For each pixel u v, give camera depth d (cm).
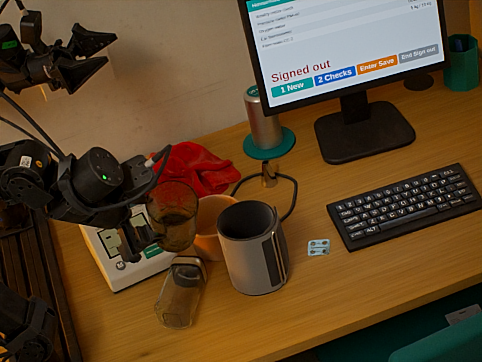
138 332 166.7
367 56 183.7
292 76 183.3
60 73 156.9
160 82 199.9
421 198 176.6
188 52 197.8
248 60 203.1
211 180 193.1
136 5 188.4
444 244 168.7
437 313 191.0
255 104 191.4
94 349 165.5
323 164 192.6
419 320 190.6
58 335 164.0
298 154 196.6
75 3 184.3
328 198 184.4
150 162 132.5
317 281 168.0
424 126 195.7
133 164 133.7
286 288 168.2
